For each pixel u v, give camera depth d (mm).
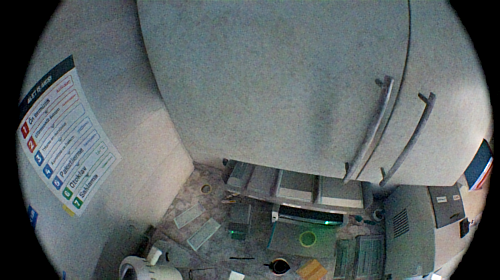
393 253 368
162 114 780
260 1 120
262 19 136
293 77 176
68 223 170
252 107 228
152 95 681
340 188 500
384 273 335
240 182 569
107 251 343
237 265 586
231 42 167
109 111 447
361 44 115
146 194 699
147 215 692
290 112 212
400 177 205
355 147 209
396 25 75
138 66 542
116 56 400
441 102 86
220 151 337
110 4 214
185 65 211
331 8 101
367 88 145
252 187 556
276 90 196
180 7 140
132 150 604
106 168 449
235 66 190
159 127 773
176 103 279
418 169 173
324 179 545
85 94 303
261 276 530
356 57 128
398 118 146
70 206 213
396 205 530
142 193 670
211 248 665
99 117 398
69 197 220
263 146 279
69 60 164
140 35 478
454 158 100
